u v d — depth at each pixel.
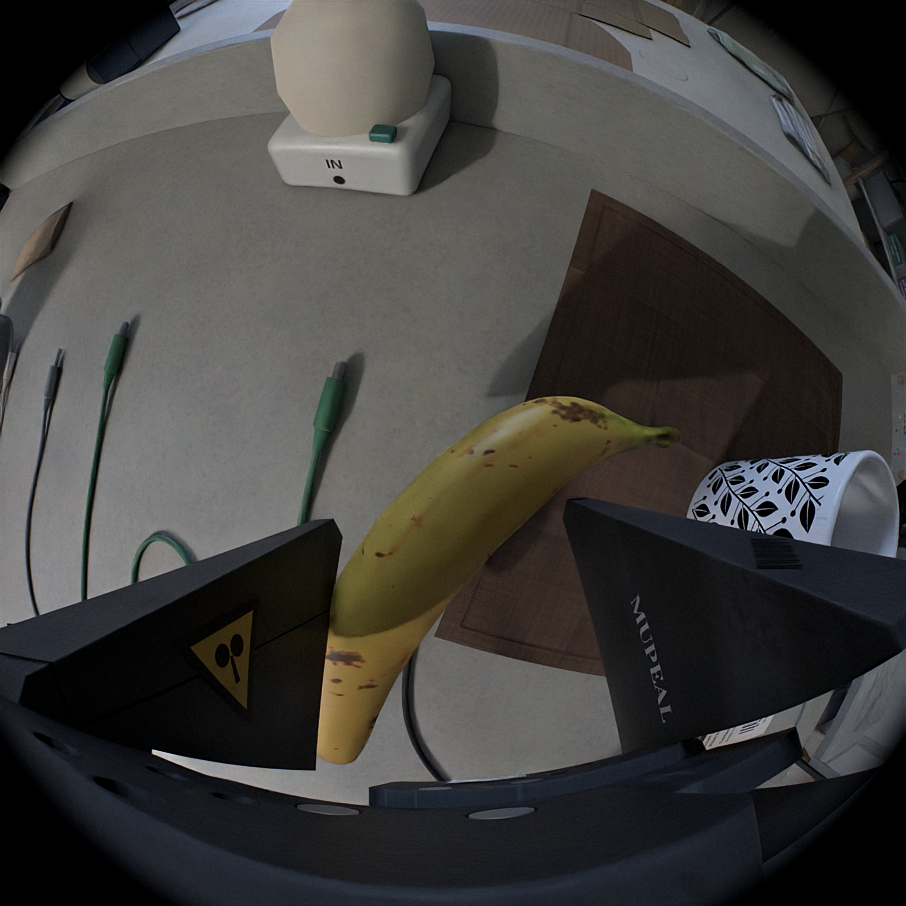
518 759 0.161
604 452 0.105
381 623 0.088
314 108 0.103
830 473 0.084
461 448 0.098
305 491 0.157
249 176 0.164
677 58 0.194
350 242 0.166
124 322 0.151
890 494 0.077
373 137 0.122
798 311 0.183
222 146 0.164
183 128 0.162
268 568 0.064
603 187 0.175
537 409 0.100
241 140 0.165
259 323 0.162
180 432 0.158
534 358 0.169
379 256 0.166
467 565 0.094
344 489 0.162
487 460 0.094
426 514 0.091
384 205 0.168
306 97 0.097
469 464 0.094
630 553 0.064
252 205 0.164
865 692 0.489
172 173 0.161
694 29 0.207
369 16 0.065
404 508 0.094
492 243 0.170
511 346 0.168
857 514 0.099
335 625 0.089
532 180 0.173
